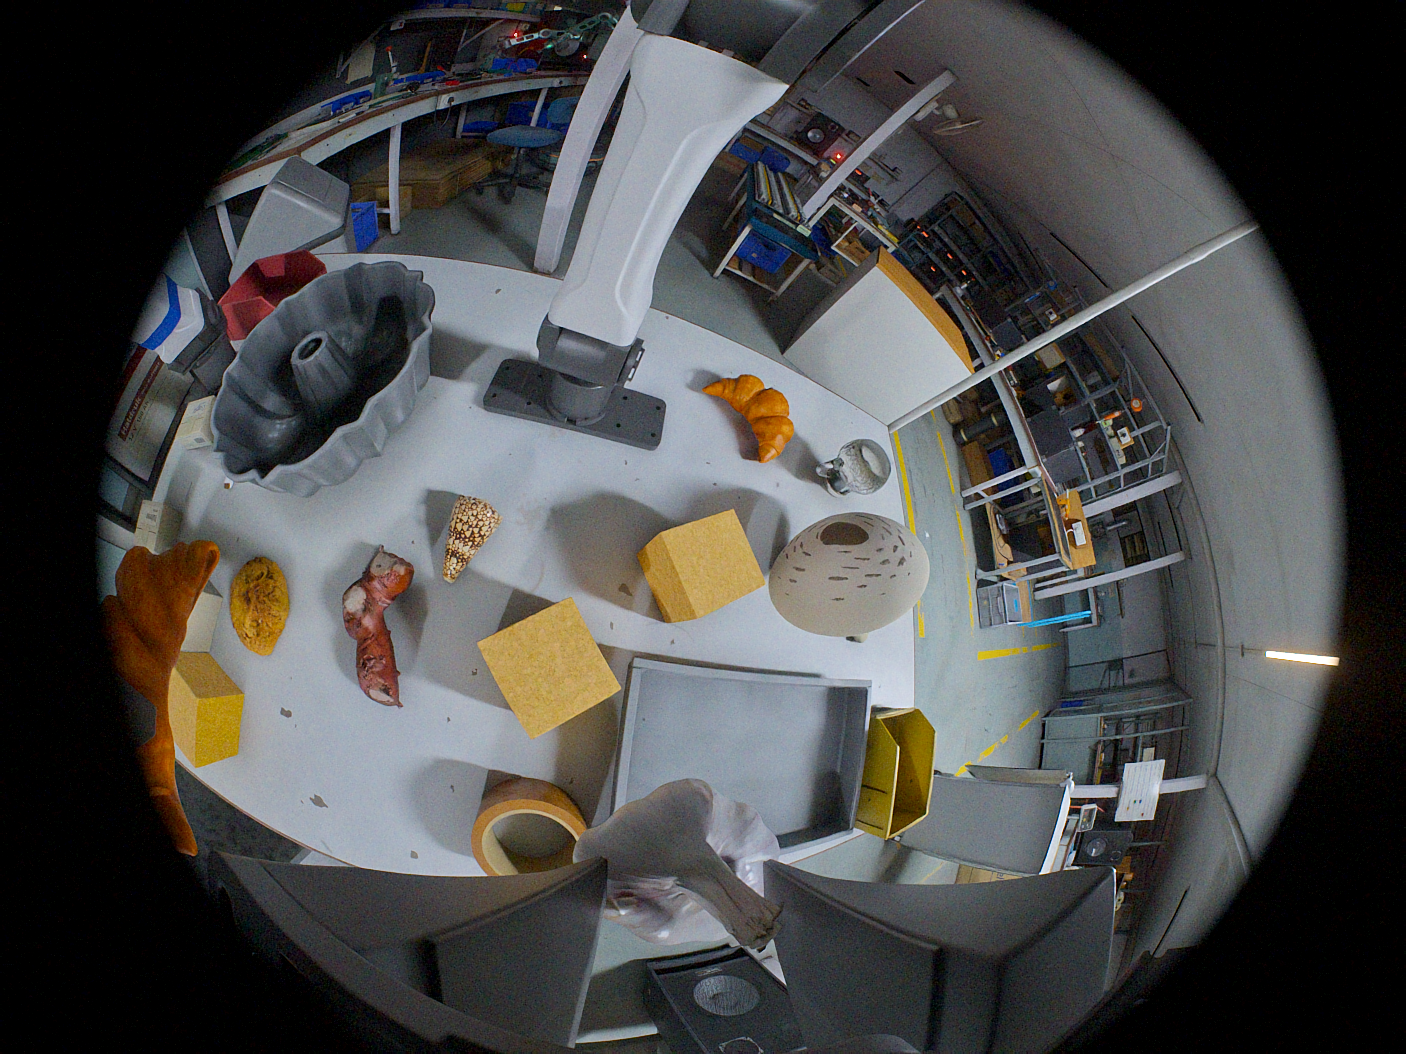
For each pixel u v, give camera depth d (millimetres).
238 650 95
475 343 298
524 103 1055
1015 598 2335
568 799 228
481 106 848
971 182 2444
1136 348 1334
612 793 256
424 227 903
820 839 299
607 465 346
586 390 283
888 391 1733
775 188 1731
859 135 2473
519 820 211
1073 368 2237
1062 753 2487
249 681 97
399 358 239
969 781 1225
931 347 1397
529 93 996
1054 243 1677
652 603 332
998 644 2396
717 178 2571
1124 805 1056
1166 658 2368
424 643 219
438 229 948
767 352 1765
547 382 322
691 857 61
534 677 201
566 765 250
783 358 1821
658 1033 382
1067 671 4167
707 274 1757
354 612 170
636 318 198
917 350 1449
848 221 3819
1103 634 3679
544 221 941
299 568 161
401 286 192
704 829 70
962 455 2935
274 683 118
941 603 1976
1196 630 1330
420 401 256
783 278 2204
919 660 1718
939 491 2366
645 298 200
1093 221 718
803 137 2448
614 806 225
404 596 219
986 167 1547
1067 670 4173
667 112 67
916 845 1148
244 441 104
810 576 332
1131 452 3246
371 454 196
